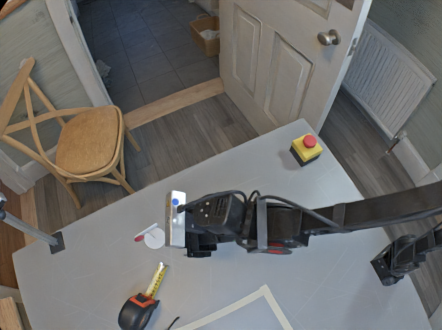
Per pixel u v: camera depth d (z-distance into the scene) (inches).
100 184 58.53
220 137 64.99
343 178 28.43
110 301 21.53
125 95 72.98
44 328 18.52
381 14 44.82
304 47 33.51
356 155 62.80
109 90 74.51
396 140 57.70
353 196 27.31
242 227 15.73
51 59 36.81
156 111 69.13
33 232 19.27
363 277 22.72
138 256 24.12
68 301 20.89
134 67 79.69
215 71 77.33
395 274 18.24
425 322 18.62
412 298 20.66
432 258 47.66
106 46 88.38
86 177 40.67
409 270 17.75
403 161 60.65
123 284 22.57
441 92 39.62
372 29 46.19
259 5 36.78
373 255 23.83
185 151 63.01
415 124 52.13
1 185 57.46
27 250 23.19
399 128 53.77
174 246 14.71
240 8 42.25
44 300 20.41
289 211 14.68
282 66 41.51
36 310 19.51
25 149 32.02
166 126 66.76
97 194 57.22
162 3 106.77
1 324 17.13
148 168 60.73
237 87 62.84
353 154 62.93
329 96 34.30
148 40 88.09
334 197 27.29
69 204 55.67
